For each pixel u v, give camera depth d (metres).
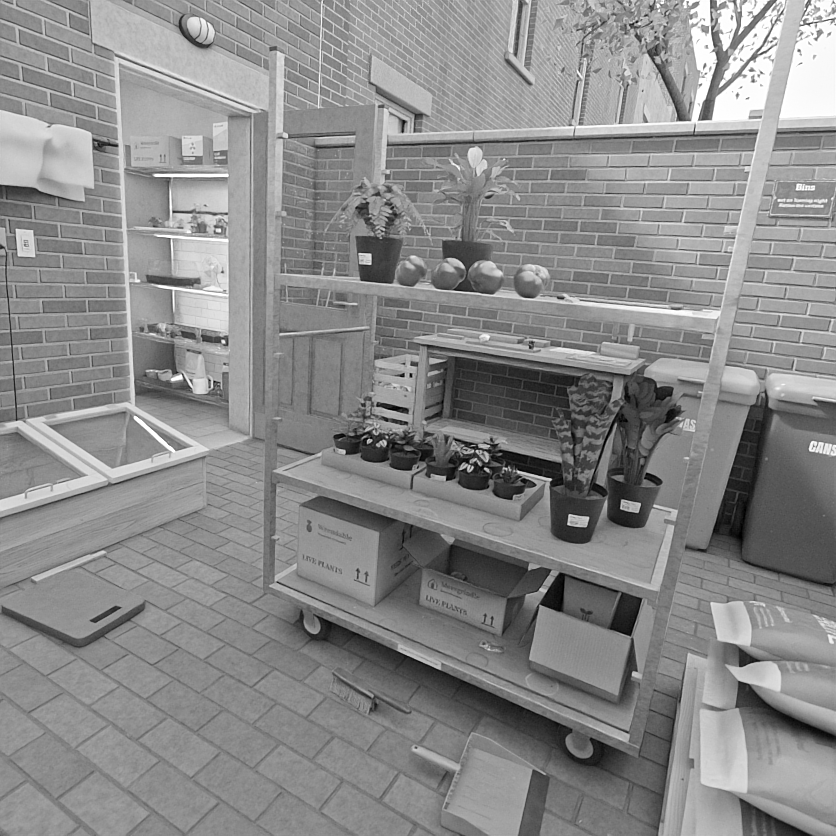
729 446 2.570
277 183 1.555
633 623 1.697
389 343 3.958
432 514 1.555
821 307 2.731
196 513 2.737
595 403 1.371
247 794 1.330
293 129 3.277
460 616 1.744
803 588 2.507
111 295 2.858
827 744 1.001
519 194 3.334
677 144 2.896
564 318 3.337
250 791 1.338
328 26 3.822
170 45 2.869
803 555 2.535
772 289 2.813
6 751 1.389
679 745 1.409
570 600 1.482
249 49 3.305
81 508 2.231
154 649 1.783
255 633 1.899
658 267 3.044
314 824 1.272
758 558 2.631
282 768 1.406
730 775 0.954
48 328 2.627
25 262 2.486
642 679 1.299
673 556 1.215
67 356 2.728
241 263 3.726
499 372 3.599
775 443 2.476
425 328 3.798
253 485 3.120
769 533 2.581
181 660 1.746
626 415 1.532
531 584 1.679
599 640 1.433
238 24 3.202
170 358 5.049
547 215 3.275
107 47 2.606
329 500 1.910
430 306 3.749
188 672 1.699
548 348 3.241
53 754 1.391
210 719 1.536
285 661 1.779
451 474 1.683
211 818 1.267
